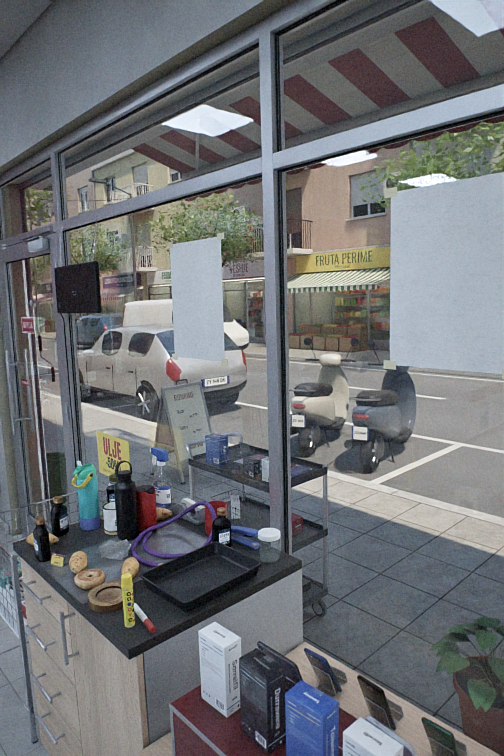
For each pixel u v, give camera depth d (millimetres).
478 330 1278
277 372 1772
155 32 1937
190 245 2080
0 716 2185
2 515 4084
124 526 1805
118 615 1383
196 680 1397
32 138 2860
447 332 1337
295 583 1644
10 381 3661
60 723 1750
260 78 1672
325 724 927
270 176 1690
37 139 2812
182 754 1172
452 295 1316
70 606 1542
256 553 1709
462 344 1312
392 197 1407
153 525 1877
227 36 1743
